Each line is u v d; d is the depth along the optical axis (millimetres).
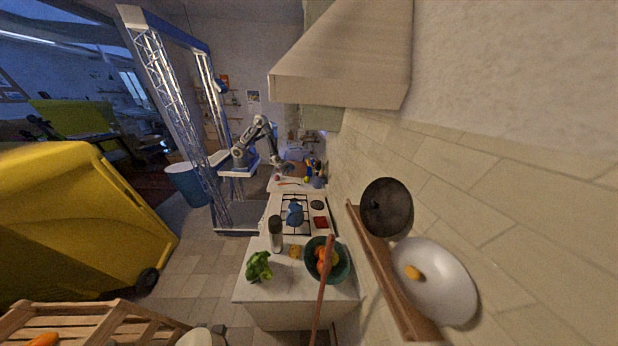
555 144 169
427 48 340
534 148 182
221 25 2162
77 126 2837
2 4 2282
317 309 564
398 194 394
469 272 244
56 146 774
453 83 282
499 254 210
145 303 1166
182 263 1451
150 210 1299
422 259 305
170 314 1118
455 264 259
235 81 2591
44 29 2812
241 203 2040
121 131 2929
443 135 294
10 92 2805
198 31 2194
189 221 1919
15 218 624
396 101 408
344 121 887
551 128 172
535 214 180
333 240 413
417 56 368
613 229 136
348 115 824
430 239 314
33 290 878
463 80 265
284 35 2243
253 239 804
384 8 377
